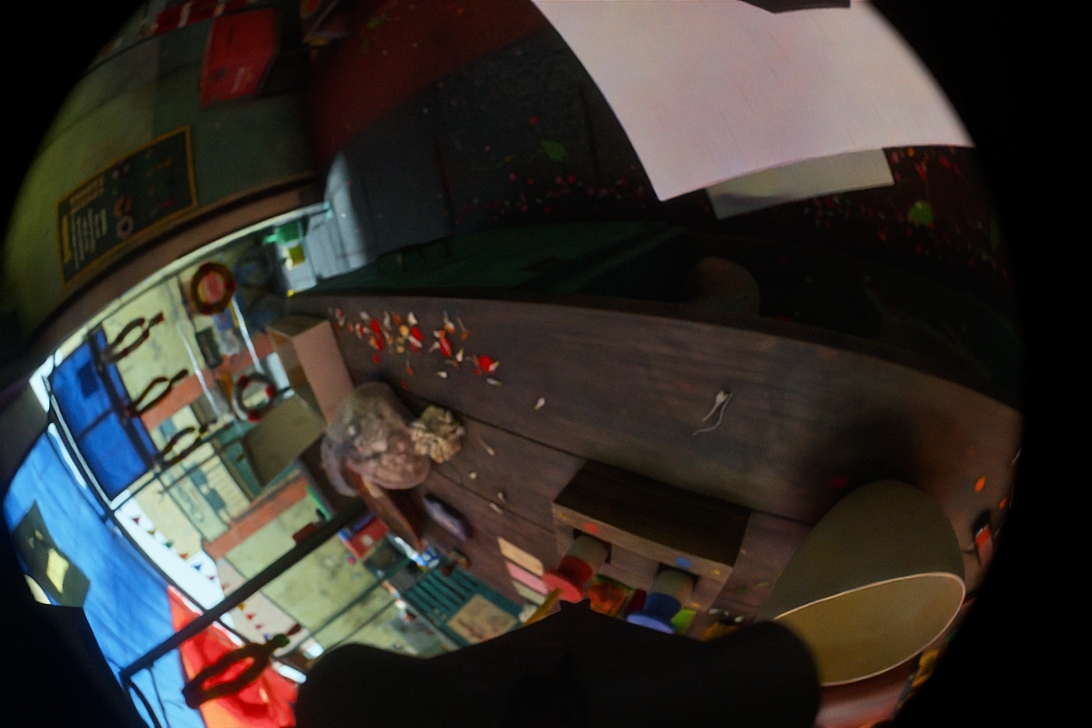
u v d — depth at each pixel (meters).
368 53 1.038
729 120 0.155
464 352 0.380
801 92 0.102
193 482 3.157
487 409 0.403
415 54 0.926
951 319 0.225
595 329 0.259
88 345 0.901
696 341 0.209
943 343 0.177
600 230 0.669
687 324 0.208
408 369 0.480
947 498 0.070
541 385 0.327
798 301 0.549
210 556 3.237
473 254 0.622
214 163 1.220
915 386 0.097
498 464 0.448
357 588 5.484
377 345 0.513
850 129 0.090
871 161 0.304
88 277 0.723
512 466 0.429
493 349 0.346
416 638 2.681
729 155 0.170
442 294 0.374
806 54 0.077
